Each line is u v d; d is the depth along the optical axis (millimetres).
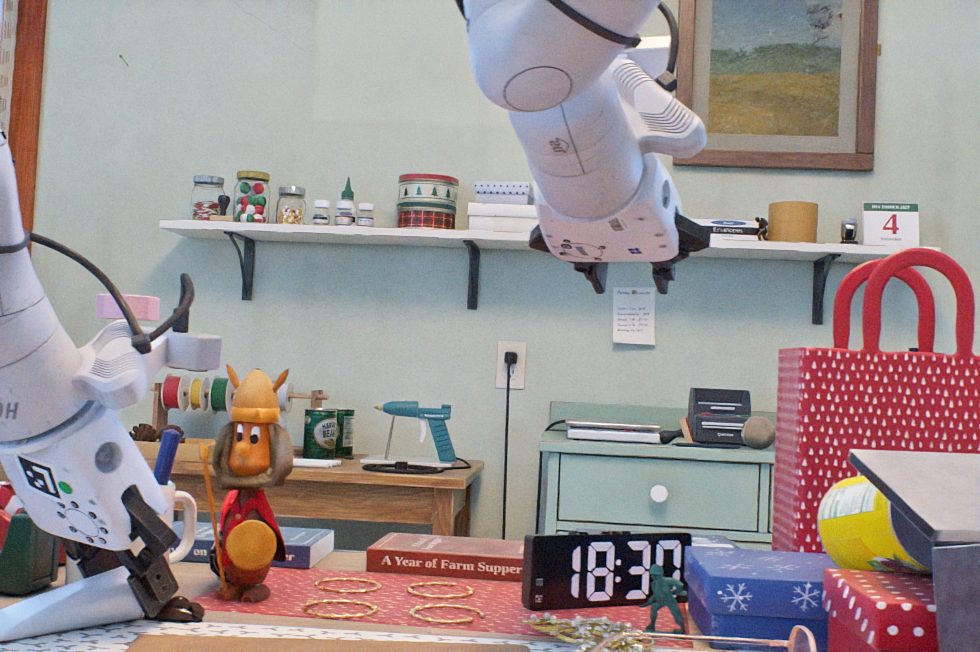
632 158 732
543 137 676
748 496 2200
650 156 776
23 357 689
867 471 723
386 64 2735
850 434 1005
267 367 2729
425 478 2205
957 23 2629
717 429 2363
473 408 2685
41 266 2785
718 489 2205
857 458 736
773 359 2633
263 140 2752
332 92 2743
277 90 2754
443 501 2221
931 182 2619
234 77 2764
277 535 933
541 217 805
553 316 2678
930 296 1106
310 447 2440
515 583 1030
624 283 2667
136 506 754
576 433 2277
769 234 2524
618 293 2666
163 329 754
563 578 927
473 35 601
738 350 2640
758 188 2651
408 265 2711
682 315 2654
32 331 689
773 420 2580
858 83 2624
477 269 2689
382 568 1054
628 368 2659
